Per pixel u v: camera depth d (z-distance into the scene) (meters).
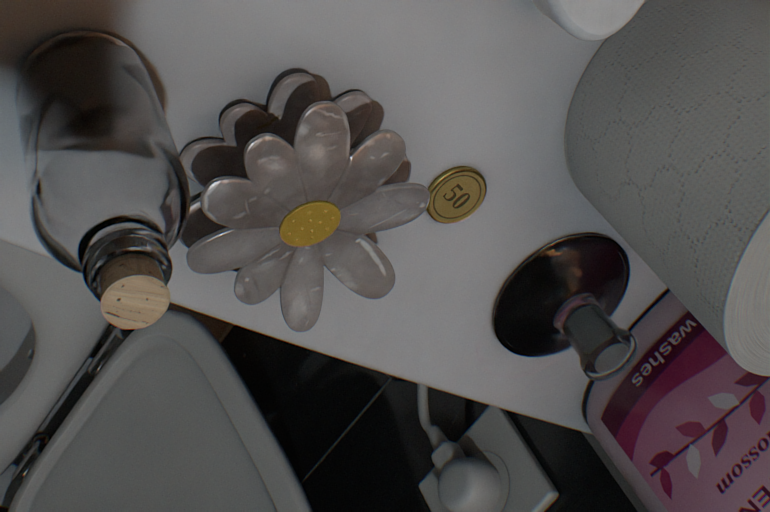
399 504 0.688
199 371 0.798
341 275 0.336
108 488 0.831
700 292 0.304
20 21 0.288
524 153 0.372
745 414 0.374
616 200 0.346
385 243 0.369
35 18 0.289
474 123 0.358
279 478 0.691
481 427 0.653
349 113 0.335
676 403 0.400
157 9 0.300
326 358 0.822
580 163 0.367
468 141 0.361
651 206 0.324
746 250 0.283
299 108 0.326
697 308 0.312
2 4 0.284
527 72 0.356
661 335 0.422
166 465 0.790
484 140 0.363
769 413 0.368
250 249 0.319
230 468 0.740
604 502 0.564
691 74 0.325
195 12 0.305
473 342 0.409
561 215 0.393
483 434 0.649
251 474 0.724
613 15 0.315
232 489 0.732
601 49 0.360
